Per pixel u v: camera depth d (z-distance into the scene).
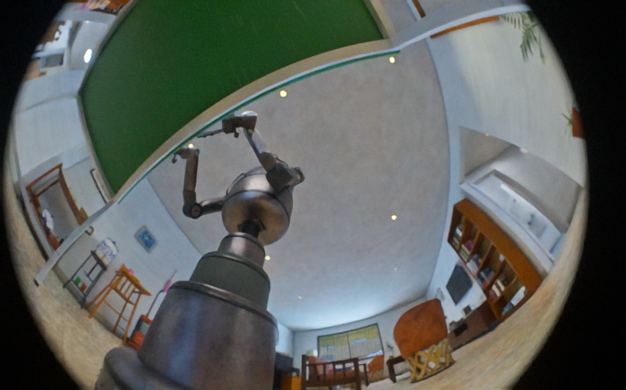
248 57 0.401
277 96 1.817
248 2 0.309
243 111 1.897
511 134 0.673
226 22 0.340
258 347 0.275
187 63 0.395
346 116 1.890
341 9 0.318
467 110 1.257
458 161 1.799
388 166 2.137
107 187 0.591
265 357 0.269
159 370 0.115
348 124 1.931
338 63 0.404
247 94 0.422
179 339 0.199
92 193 1.187
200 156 2.153
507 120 0.672
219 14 0.323
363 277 3.208
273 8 0.325
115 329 0.711
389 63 1.546
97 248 0.941
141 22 0.269
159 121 0.479
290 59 0.405
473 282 1.538
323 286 3.343
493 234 1.073
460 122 1.480
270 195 0.827
